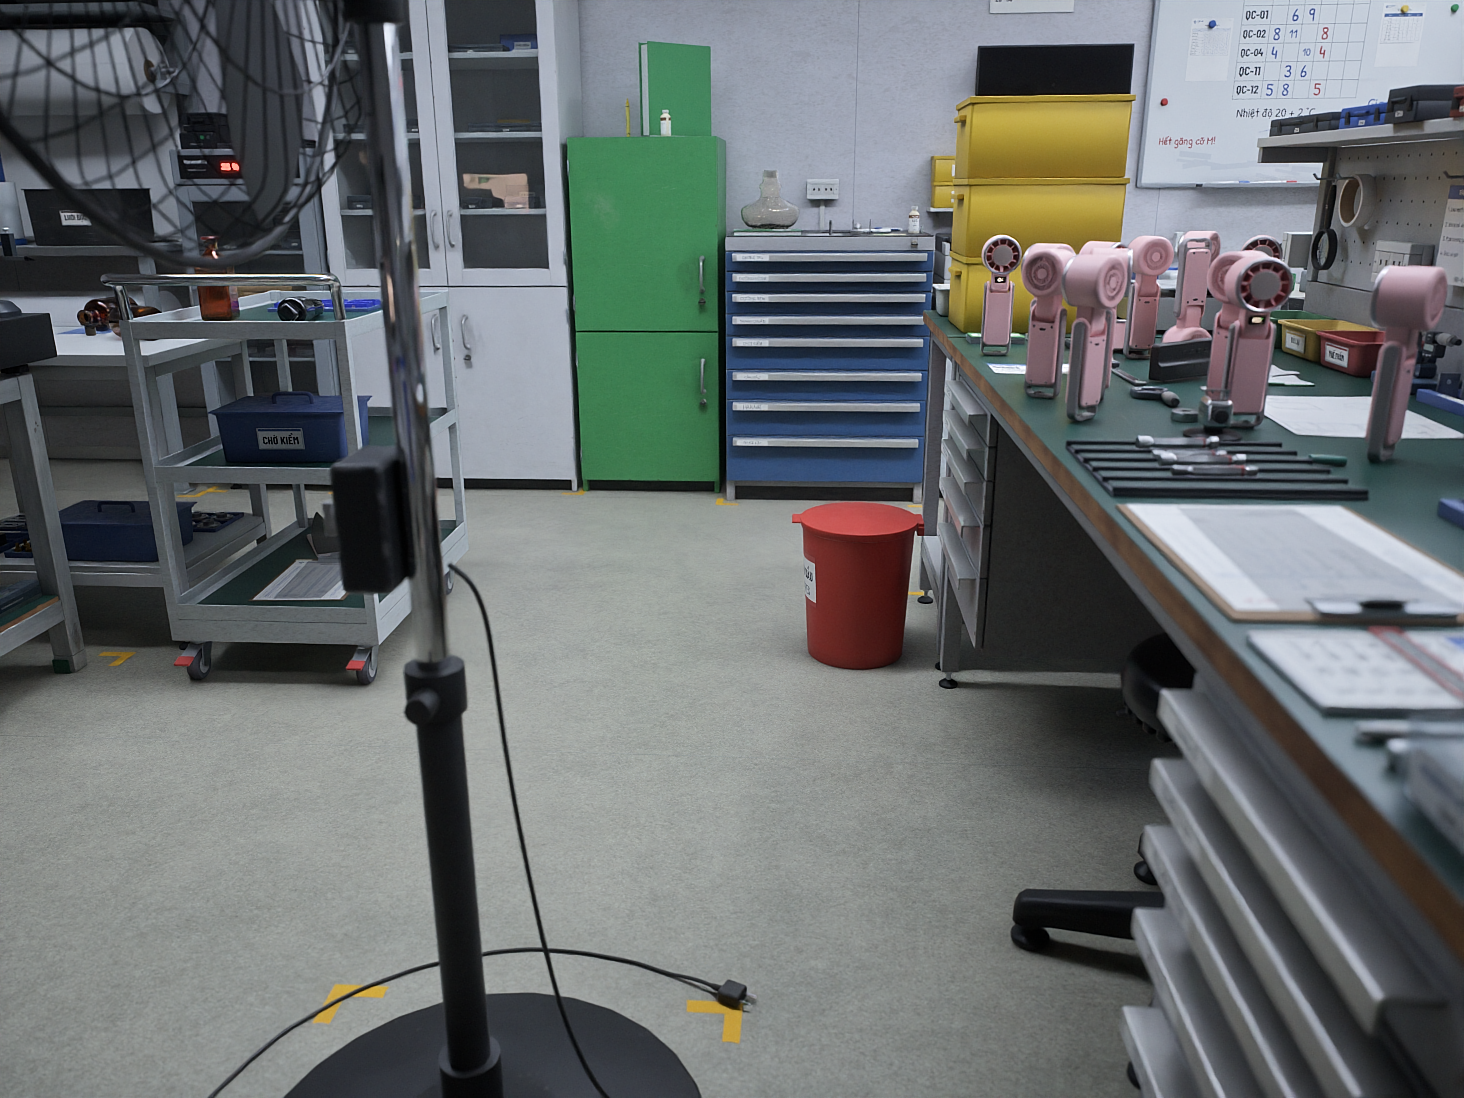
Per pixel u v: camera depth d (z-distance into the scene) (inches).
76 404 190.93
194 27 171.15
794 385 158.57
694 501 165.07
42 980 65.90
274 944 68.91
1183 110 164.21
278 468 98.65
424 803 46.93
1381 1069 24.00
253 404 106.34
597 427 166.94
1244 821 29.35
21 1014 63.20
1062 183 94.12
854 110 167.91
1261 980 30.38
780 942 68.79
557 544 145.63
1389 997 22.52
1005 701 100.63
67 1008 63.64
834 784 86.88
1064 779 87.39
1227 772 31.13
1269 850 27.77
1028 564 81.93
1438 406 64.75
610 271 159.89
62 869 76.66
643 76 156.89
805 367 157.69
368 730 96.02
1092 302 59.10
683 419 165.62
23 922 71.14
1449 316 71.91
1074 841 79.15
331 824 81.87
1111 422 61.55
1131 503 45.96
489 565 137.72
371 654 104.15
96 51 159.59
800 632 116.46
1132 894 65.96
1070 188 94.34
